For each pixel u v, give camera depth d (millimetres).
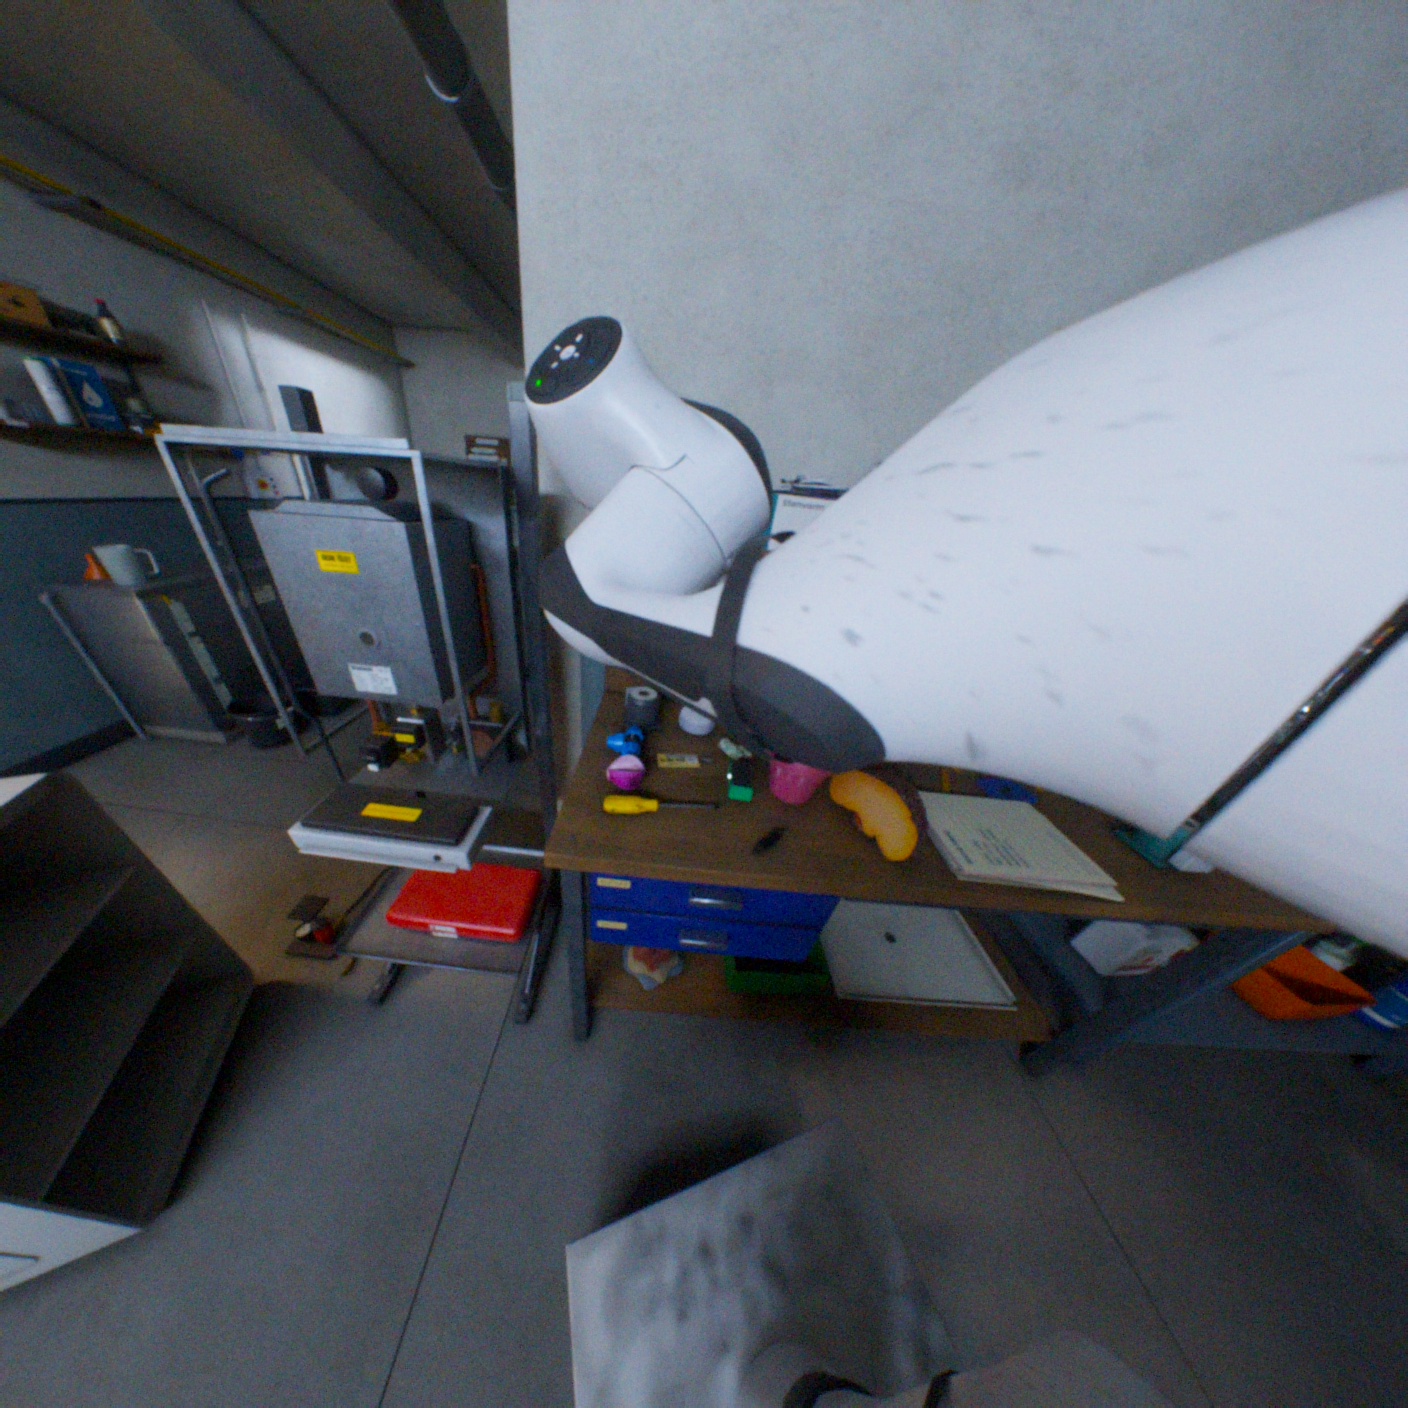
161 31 897
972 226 637
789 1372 312
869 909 1346
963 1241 795
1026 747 74
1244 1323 713
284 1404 577
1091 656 57
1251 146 564
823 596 89
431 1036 1039
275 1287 670
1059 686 62
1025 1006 1097
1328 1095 1059
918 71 554
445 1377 615
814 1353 342
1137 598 51
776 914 702
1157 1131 973
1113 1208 847
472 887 1082
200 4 954
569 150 618
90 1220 604
